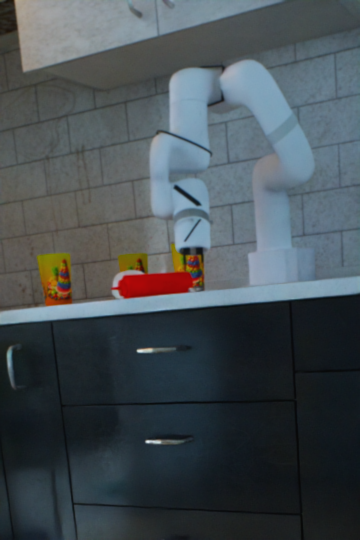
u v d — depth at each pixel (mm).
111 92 2300
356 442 1610
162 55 2044
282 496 1715
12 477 2060
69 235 2480
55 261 2040
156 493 1865
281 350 1638
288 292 1581
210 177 2223
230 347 1689
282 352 1638
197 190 1790
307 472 1675
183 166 1785
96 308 1796
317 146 2069
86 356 1864
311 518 1696
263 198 1905
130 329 1792
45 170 2465
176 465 1821
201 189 1793
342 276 2113
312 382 1623
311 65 2028
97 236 2435
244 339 1670
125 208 2368
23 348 1944
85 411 1903
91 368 1866
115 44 1916
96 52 1944
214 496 1794
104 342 1832
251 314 1649
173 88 1756
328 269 2126
